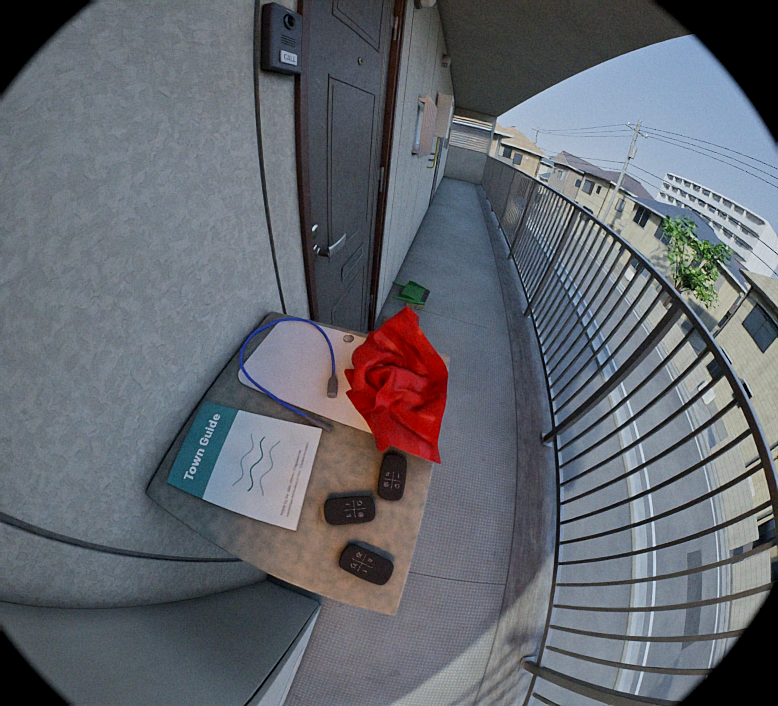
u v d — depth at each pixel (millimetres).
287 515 279
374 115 738
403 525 287
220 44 134
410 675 584
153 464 290
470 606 805
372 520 290
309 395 400
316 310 770
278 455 330
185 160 211
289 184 446
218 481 294
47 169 64
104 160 116
